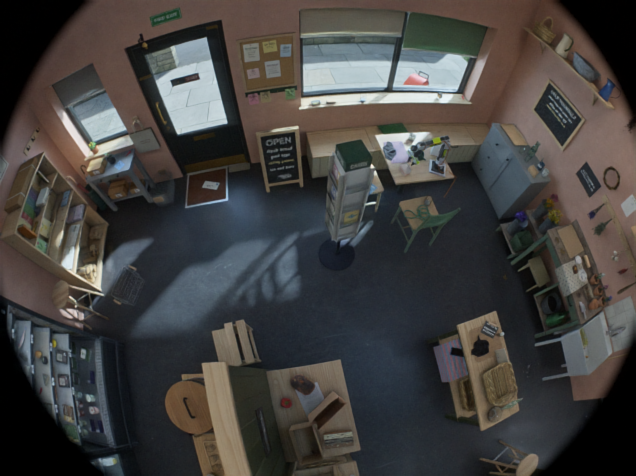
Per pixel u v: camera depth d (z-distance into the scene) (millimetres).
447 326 2882
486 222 3526
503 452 1924
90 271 2809
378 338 2831
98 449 1418
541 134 2791
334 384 1909
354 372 2660
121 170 2866
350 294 3055
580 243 2398
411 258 3264
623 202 1712
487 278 3148
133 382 2429
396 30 2552
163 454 2054
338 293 3058
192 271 3115
